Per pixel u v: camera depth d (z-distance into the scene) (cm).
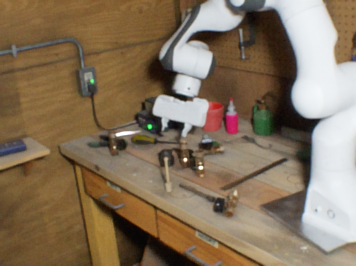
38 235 198.3
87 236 214.9
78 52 191.9
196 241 134.3
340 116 112.7
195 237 134.1
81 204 209.1
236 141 177.3
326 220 115.1
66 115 194.8
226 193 139.0
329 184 113.2
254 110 186.6
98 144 181.5
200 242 132.8
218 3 129.5
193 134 188.2
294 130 173.9
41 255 201.3
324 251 106.2
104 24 196.6
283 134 178.6
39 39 179.8
